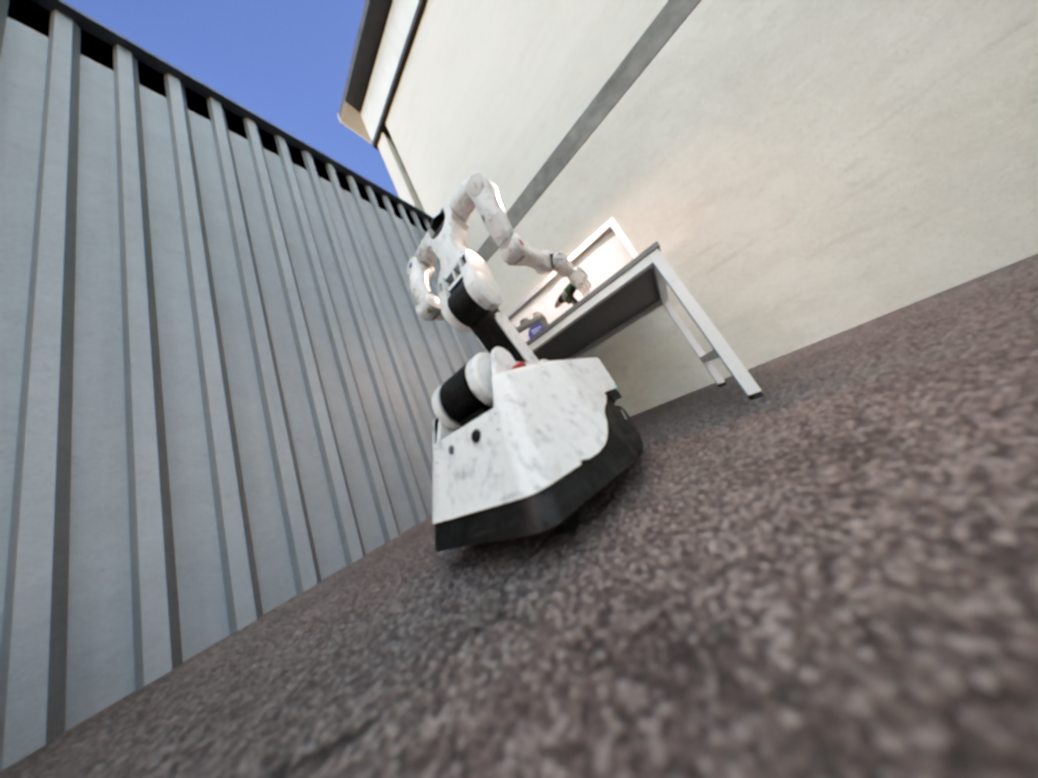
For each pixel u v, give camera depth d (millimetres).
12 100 1193
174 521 964
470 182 905
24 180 1102
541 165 2486
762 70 1519
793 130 1461
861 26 1293
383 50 4033
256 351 1394
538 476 421
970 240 1156
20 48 1305
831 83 1365
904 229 1260
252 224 1746
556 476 430
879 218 1303
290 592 1085
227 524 1032
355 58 4126
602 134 2113
